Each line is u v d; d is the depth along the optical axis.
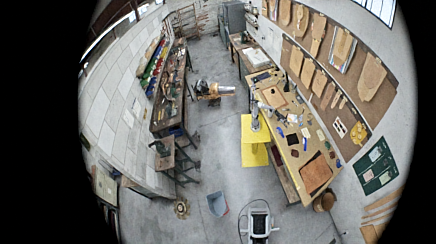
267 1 2.023
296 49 1.639
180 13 4.806
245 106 3.001
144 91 1.575
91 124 0.331
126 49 1.053
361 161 0.863
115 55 0.790
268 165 2.145
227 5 3.069
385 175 0.478
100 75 0.510
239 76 3.561
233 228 1.487
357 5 0.594
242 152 2.305
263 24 2.579
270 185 1.920
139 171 0.993
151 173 1.256
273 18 2.030
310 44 1.431
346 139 1.113
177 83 2.189
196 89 2.766
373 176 0.647
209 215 1.598
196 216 1.558
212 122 2.747
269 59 2.590
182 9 4.734
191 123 2.731
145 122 1.461
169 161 1.285
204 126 2.683
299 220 1.481
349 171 1.065
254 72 2.318
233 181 1.985
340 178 1.233
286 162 1.315
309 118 1.646
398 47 0.292
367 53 0.642
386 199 0.362
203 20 5.598
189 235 1.319
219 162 2.198
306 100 1.832
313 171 1.199
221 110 2.948
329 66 1.214
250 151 2.313
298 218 1.506
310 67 1.498
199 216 1.566
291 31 1.740
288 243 1.262
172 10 4.498
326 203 1.471
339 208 1.201
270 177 2.007
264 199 1.779
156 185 1.271
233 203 1.750
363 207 0.721
